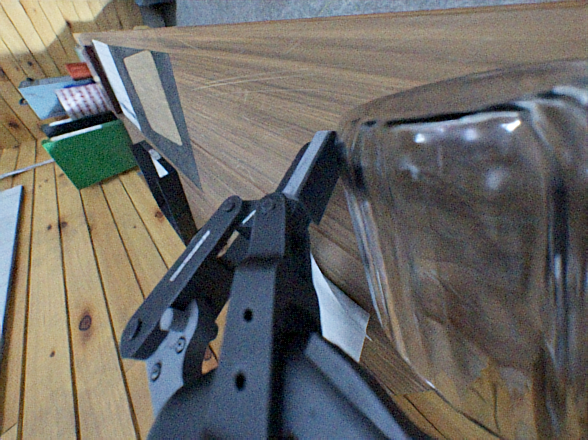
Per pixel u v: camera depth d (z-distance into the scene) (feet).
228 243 1.383
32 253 2.180
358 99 0.334
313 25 0.337
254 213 0.217
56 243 2.277
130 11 4.851
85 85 2.926
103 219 2.552
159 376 0.169
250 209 0.247
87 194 2.958
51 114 3.613
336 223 0.500
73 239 2.315
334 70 0.343
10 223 2.469
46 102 3.504
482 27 0.210
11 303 1.778
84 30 4.410
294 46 0.380
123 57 1.359
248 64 0.493
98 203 2.795
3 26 3.630
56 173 3.430
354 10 2.191
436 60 0.246
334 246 0.543
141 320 0.193
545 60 0.191
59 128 2.932
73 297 1.804
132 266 2.041
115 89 2.196
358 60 0.309
